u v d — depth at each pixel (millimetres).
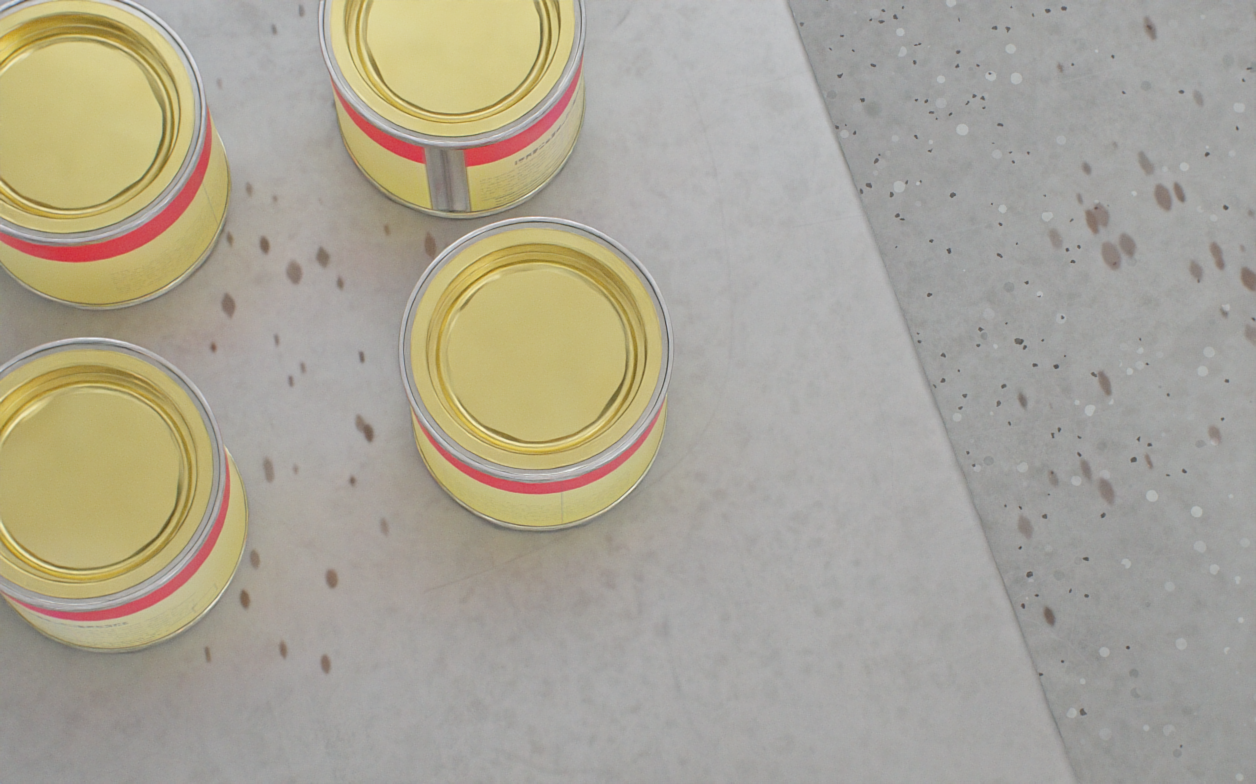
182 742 709
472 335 690
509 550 723
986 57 1041
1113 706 978
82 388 685
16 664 714
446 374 687
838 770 710
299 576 721
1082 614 987
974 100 1037
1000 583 724
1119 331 1014
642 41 761
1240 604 989
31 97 705
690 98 757
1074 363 1011
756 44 761
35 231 689
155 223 698
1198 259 1022
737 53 760
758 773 709
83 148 702
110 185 699
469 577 721
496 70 709
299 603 719
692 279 743
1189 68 1041
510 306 692
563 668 716
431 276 688
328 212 746
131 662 714
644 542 724
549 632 718
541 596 720
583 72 734
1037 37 1043
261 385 734
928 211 1025
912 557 725
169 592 679
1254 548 994
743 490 729
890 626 720
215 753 708
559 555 723
